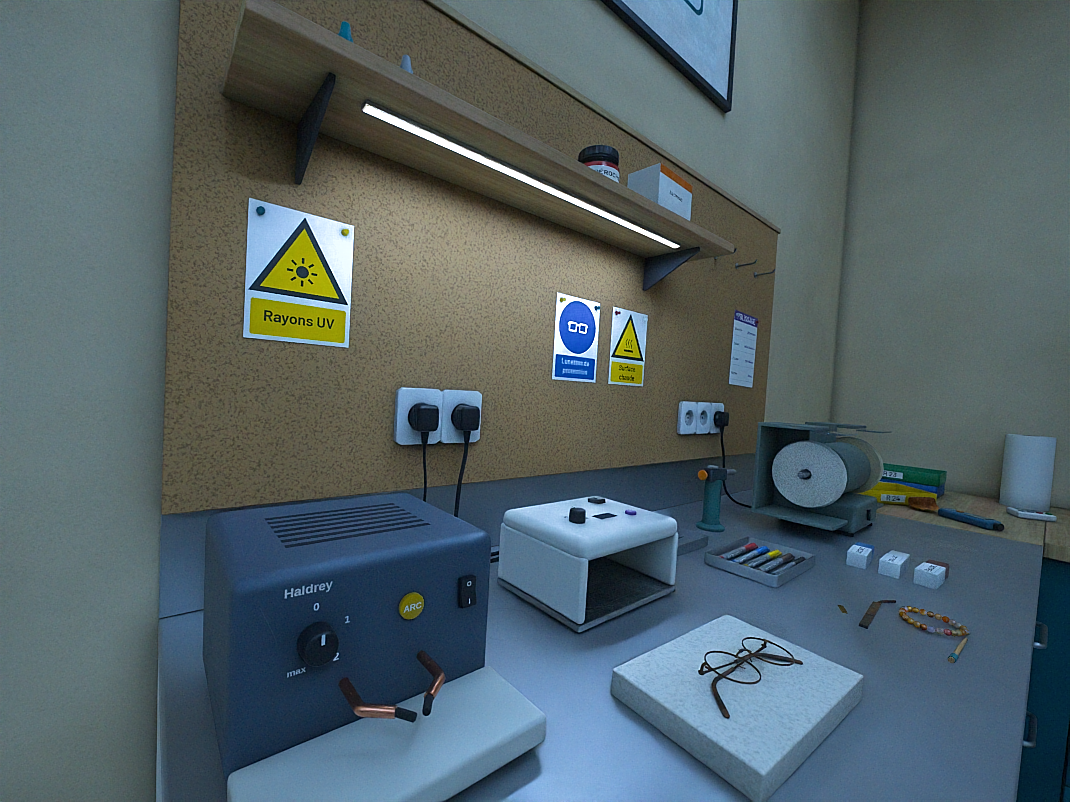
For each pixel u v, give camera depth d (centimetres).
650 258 98.0
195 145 48.0
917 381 169.0
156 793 47.5
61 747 45.2
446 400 68.4
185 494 49.4
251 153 51.3
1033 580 76.6
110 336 45.8
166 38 47.0
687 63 105.0
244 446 52.8
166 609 49.9
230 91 48.2
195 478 49.9
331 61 42.8
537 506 65.4
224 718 28.8
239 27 39.3
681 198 86.3
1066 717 99.1
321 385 57.9
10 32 40.0
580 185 66.0
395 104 49.1
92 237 44.5
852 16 179.2
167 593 49.9
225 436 51.5
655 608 59.3
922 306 168.3
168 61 47.3
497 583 64.2
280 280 54.0
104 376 45.8
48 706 44.5
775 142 140.8
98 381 45.5
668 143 104.8
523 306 78.2
